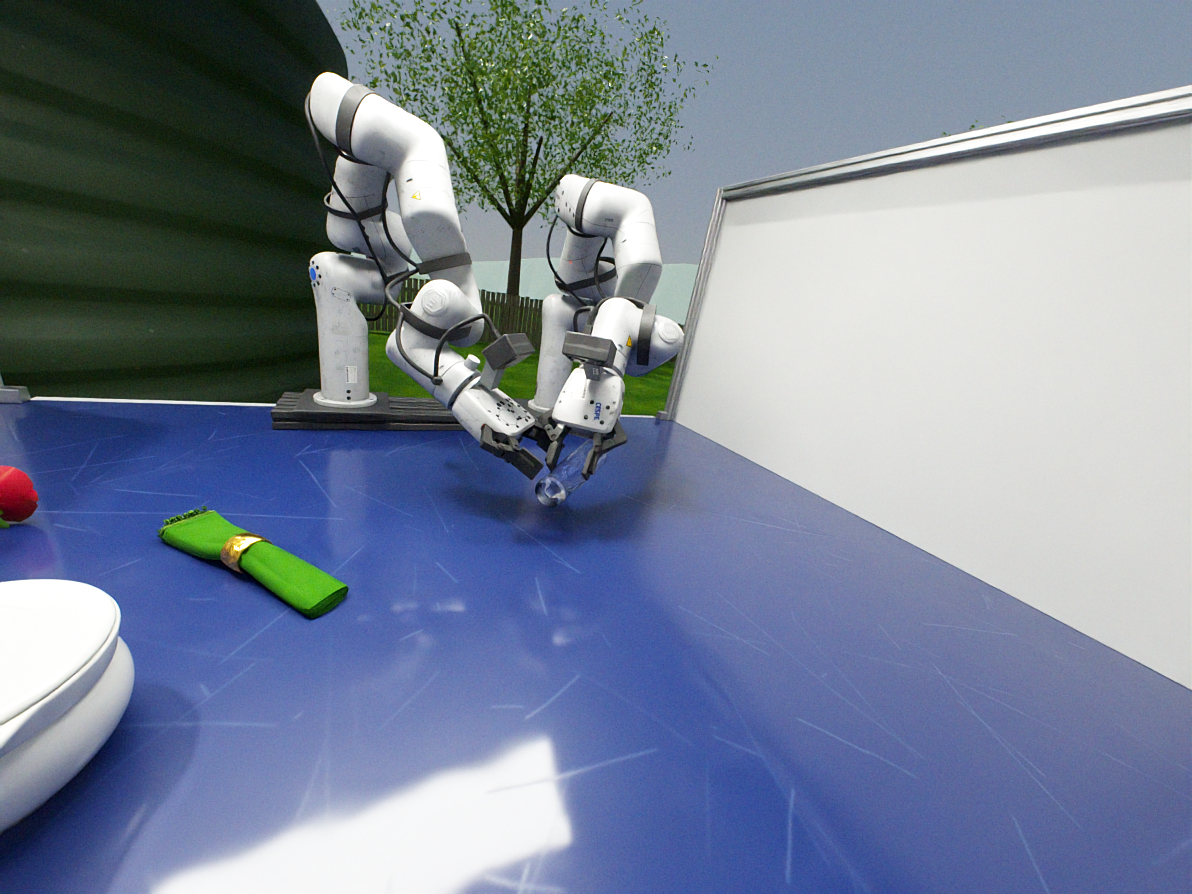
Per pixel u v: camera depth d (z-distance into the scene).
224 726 0.295
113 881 0.213
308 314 2.006
